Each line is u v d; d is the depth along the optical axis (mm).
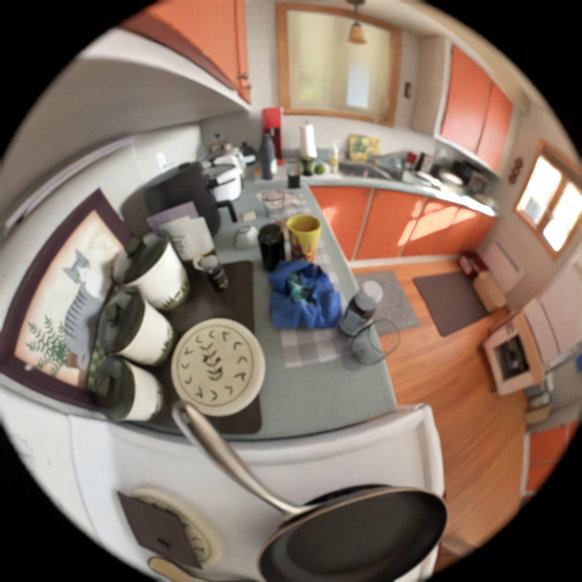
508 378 608
